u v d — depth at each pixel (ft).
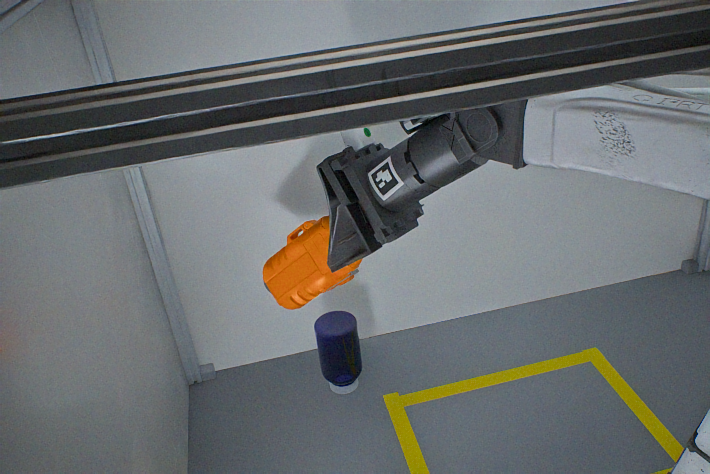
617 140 1.442
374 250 2.025
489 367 2.991
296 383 3.030
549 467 2.480
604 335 3.103
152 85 0.600
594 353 3.000
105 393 1.727
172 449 2.435
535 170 3.010
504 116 1.593
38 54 1.725
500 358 3.037
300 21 2.467
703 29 0.651
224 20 2.407
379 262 3.069
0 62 1.431
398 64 0.598
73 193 1.796
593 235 3.268
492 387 2.879
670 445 2.510
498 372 2.956
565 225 3.200
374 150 2.134
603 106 1.445
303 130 0.608
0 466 1.065
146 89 0.577
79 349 1.584
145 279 2.557
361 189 1.983
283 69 0.589
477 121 1.634
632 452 2.501
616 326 3.150
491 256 3.194
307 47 2.519
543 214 3.140
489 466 2.512
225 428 2.827
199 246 2.827
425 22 2.571
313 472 2.573
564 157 1.543
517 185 3.028
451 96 0.624
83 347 1.618
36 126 0.555
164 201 2.694
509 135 1.607
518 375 2.926
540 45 0.619
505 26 0.648
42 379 1.315
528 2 2.622
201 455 2.708
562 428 2.638
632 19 0.628
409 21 2.555
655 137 1.378
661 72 0.661
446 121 1.752
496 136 1.605
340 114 0.609
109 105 0.560
